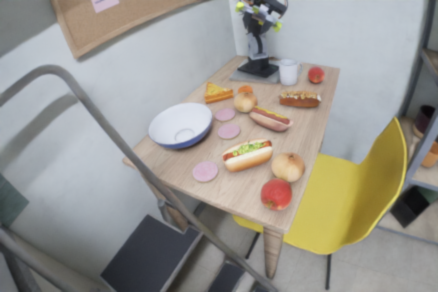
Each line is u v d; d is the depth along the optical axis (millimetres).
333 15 857
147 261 555
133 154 509
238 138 734
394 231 970
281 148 674
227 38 1152
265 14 653
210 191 602
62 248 591
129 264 552
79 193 631
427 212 964
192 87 1018
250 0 655
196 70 1007
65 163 567
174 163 697
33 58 402
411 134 874
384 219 1019
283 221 506
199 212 1376
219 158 684
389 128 641
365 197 714
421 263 871
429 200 977
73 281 522
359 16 793
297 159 552
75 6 438
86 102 438
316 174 926
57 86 488
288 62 919
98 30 529
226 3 1044
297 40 1043
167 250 574
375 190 646
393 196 452
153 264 548
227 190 596
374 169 719
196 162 686
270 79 957
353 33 865
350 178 860
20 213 448
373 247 1031
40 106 459
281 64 876
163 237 605
